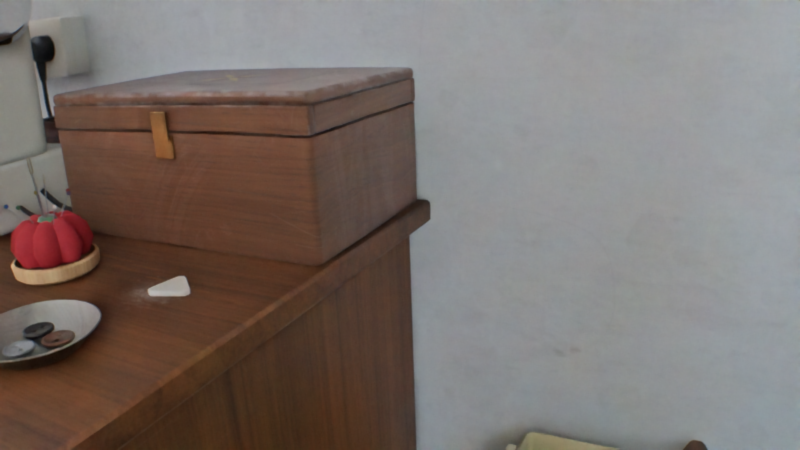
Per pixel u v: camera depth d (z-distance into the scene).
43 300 0.476
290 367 0.517
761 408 0.631
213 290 0.486
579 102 0.617
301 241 0.521
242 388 0.463
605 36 0.587
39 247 0.492
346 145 0.539
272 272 0.517
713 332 0.630
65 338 0.402
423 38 0.664
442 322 0.765
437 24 0.653
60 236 0.503
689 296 0.630
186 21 0.786
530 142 0.651
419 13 0.657
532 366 0.732
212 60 0.788
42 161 0.642
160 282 0.504
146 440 0.379
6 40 0.561
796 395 0.610
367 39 0.691
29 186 0.631
